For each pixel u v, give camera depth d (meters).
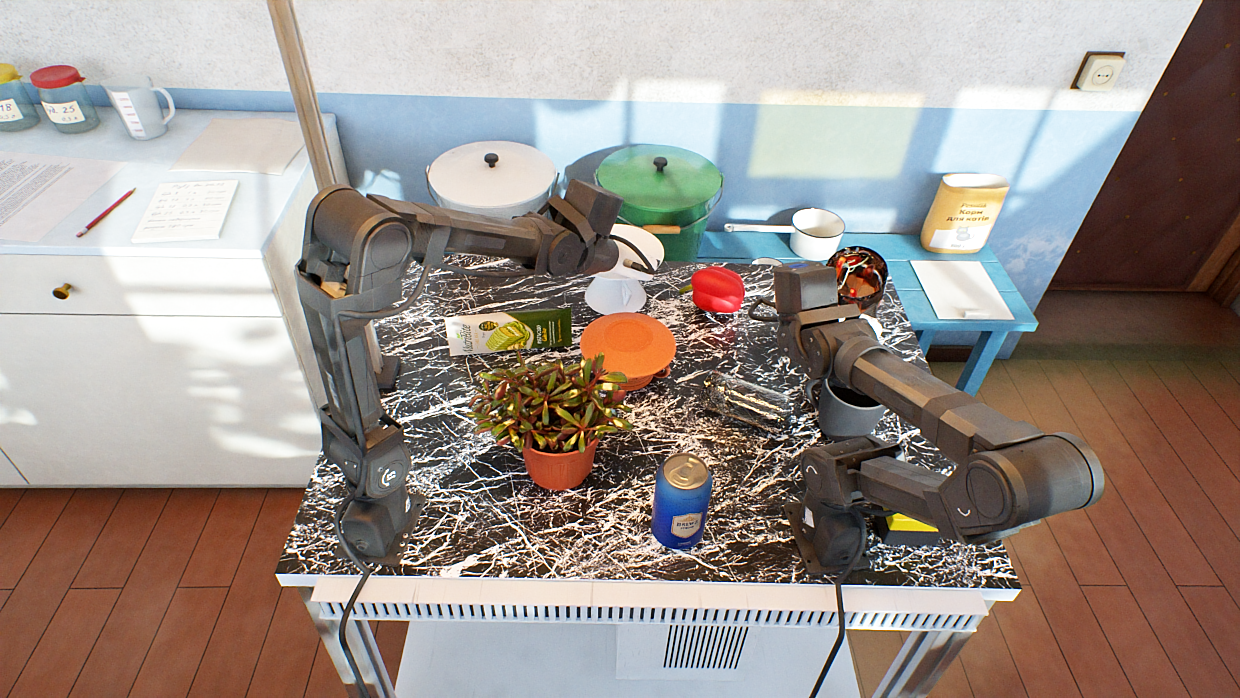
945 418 0.660
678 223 1.690
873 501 0.802
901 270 1.972
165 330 1.573
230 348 1.611
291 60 0.812
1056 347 2.530
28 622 1.723
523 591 0.893
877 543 0.956
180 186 1.571
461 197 1.644
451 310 1.251
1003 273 1.978
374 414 0.812
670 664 1.394
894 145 1.947
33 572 1.811
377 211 0.688
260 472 1.895
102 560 1.839
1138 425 2.287
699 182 1.716
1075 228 2.136
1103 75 1.804
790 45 1.766
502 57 1.769
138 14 1.689
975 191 1.903
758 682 1.444
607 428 0.920
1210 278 2.730
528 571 0.909
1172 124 2.309
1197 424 2.299
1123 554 1.957
